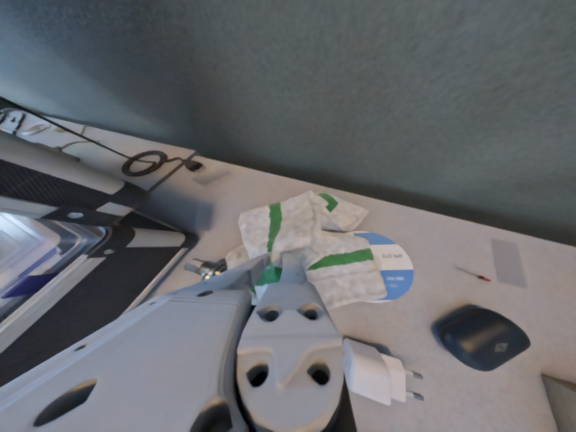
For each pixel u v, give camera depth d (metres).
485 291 0.140
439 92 0.101
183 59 0.143
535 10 0.064
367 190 0.265
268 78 0.132
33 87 0.344
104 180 0.091
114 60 0.175
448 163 0.152
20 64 0.262
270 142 0.226
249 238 0.143
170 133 0.325
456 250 0.160
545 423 0.102
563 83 0.079
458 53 0.082
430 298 0.142
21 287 0.088
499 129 0.109
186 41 0.126
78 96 0.306
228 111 0.192
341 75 0.111
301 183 0.228
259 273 0.082
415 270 0.155
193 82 0.166
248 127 0.210
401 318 0.137
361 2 0.077
